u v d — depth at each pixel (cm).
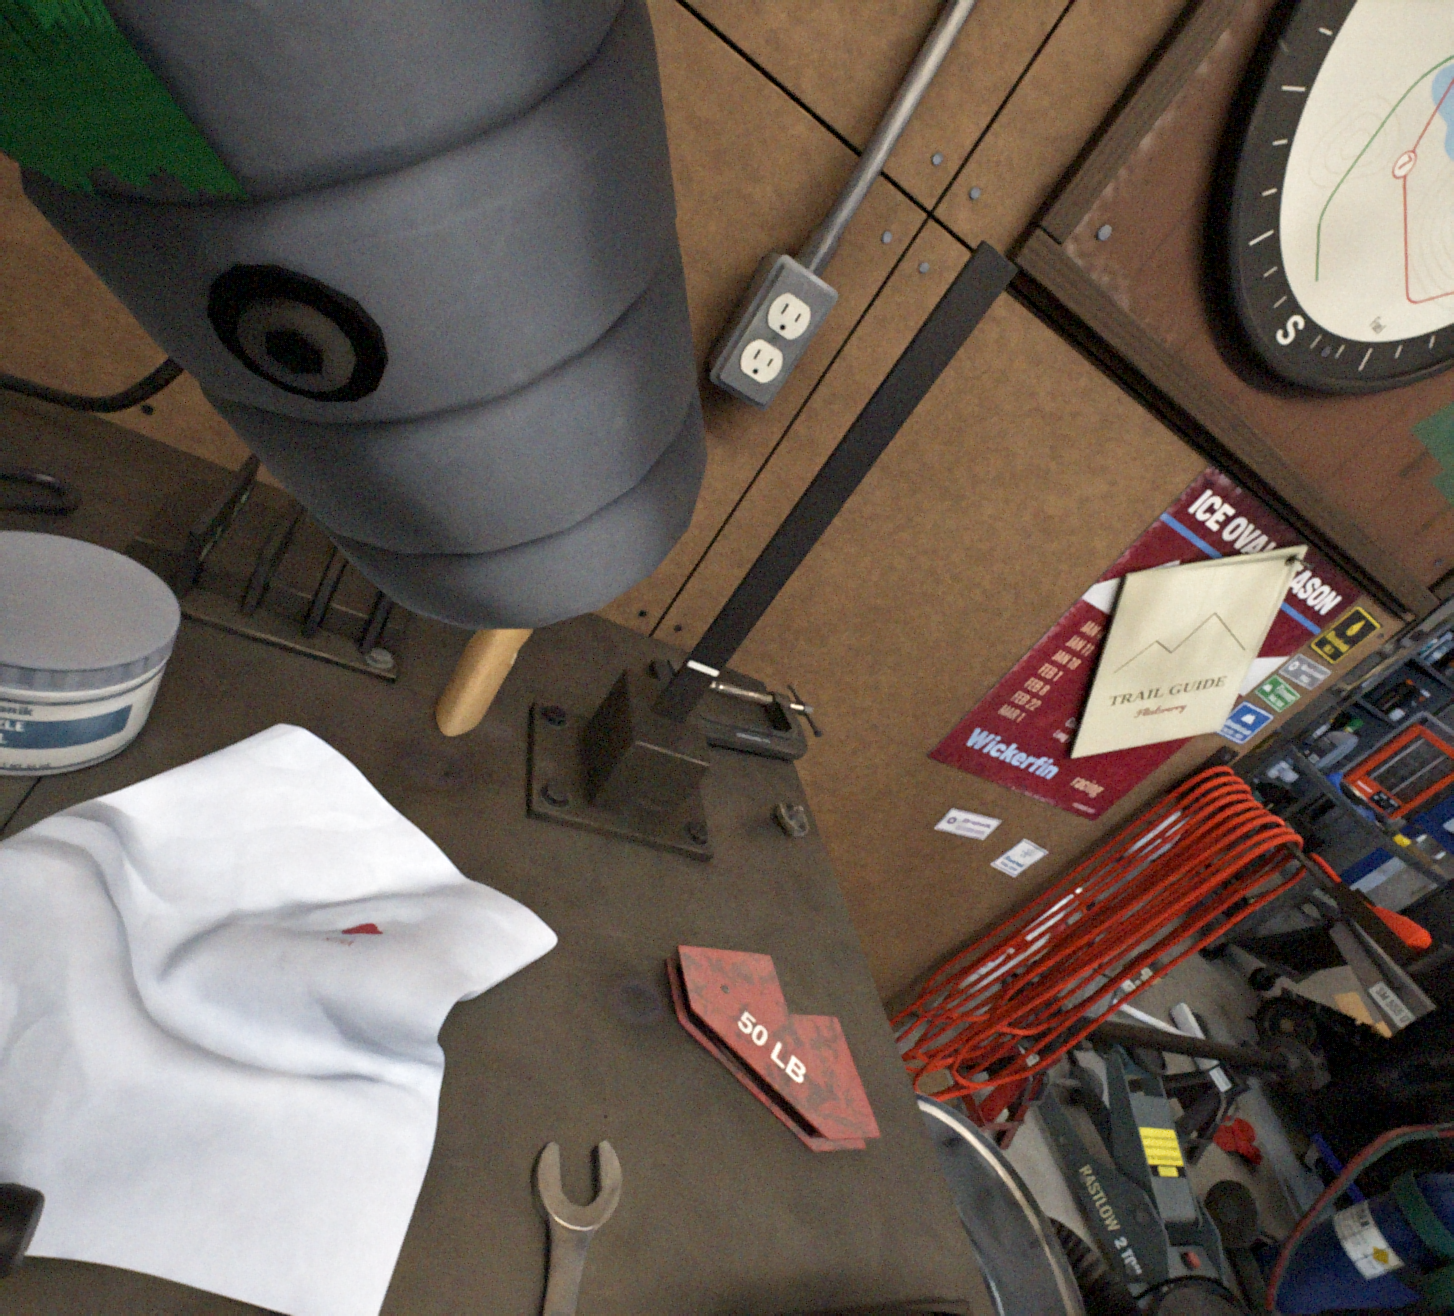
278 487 64.5
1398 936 88.3
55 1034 24.0
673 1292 32.4
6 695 30.6
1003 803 111.0
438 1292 28.1
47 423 51.6
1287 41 55.3
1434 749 340.8
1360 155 61.7
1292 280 67.2
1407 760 345.9
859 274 62.6
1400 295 70.0
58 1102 23.6
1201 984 293.5
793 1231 37.4
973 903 126.6
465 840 44.4
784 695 77.9
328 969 30.5
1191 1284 153.6
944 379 69.6
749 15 51.2
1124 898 113.9
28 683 30.6
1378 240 66.4
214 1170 25.9
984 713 98.0
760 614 48.4
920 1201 42.8
